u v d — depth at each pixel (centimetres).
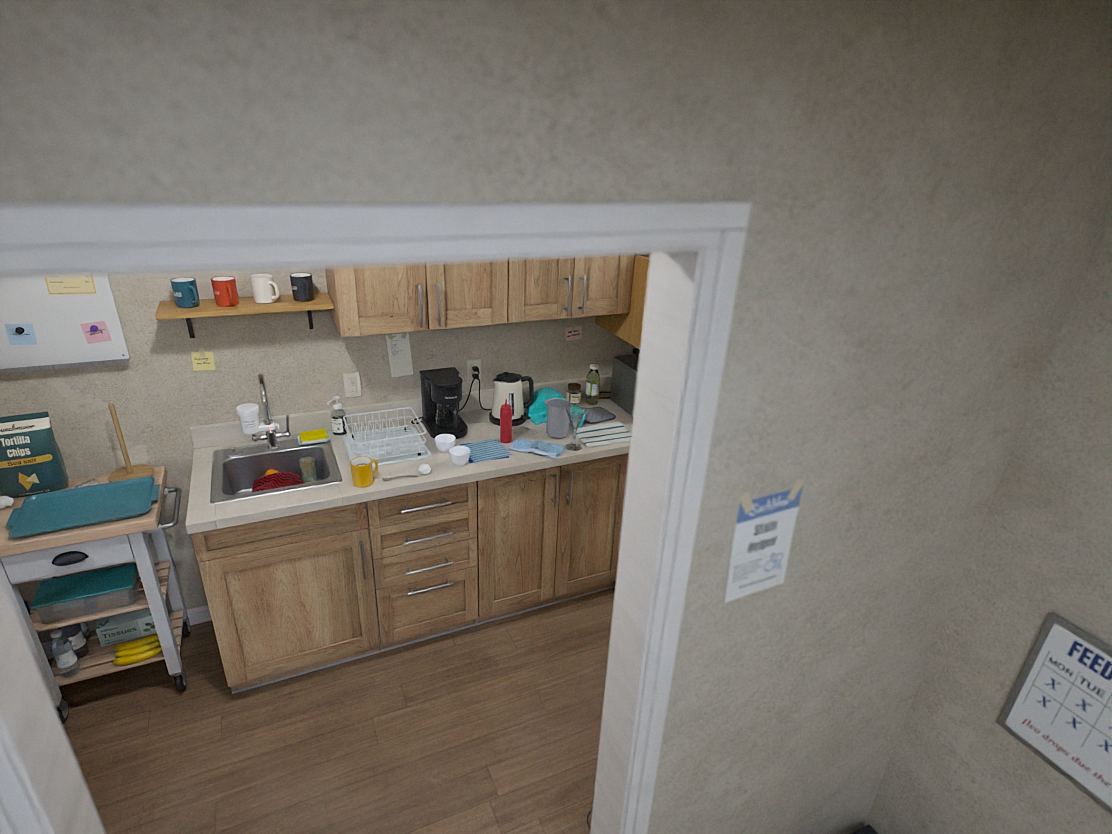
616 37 67.8
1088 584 128.2
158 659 256.6
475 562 279.9
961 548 146.4
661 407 97.0
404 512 249.1
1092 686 129.4
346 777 232.2
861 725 163.4
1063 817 139.8
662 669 115.8
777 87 78.1
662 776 133.8
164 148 55.9
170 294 240.5
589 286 276.8
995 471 138.2
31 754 76.6
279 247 62.0
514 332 305.9
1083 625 130.2
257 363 263.4
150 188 56.7
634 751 124.9
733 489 105.7
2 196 53.0
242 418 238.3
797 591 126.1
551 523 288.8
